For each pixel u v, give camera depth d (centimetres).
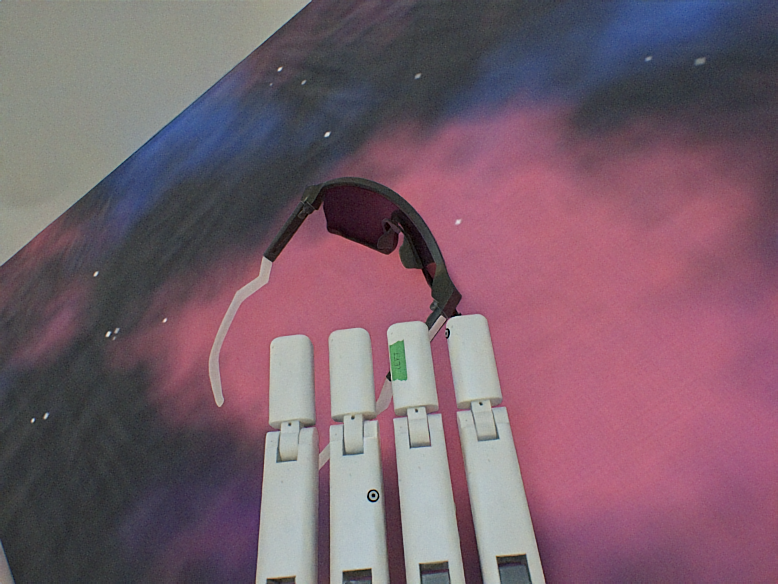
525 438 21.8
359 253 30.9
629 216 24.1
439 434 15.5
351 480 15.0
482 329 17.0
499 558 13.8
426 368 16.6
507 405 22.7
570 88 29.1
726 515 17.7
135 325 38.1
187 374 33.2
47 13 40.8
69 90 45.0
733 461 18.2
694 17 27.3
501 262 26.1
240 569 25.2
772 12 25.4
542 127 28.8
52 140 47.2
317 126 38.7
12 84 43.1
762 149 22.6
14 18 40.2
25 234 52.1
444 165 30.9
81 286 44.2
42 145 47.1
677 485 18.6
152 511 29.4
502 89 31.5
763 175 22.1
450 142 31.5
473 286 26.3
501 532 13.8
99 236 46.6
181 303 36.8
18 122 45.1
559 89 29.4
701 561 17.4
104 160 50.2
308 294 31.4
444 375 24.8
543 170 27.4
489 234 27.2
